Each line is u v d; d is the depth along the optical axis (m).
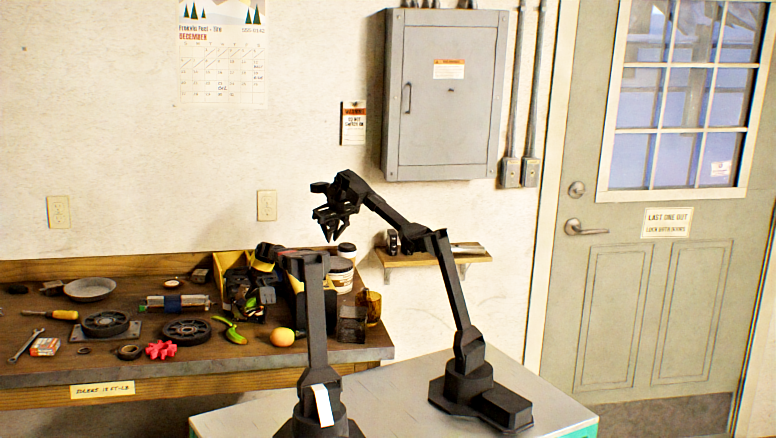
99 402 2.123
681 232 3.044
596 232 2.887
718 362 3.281
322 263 1.801
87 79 2.419
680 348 3.217
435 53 2.487
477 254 2.745
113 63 2.420
